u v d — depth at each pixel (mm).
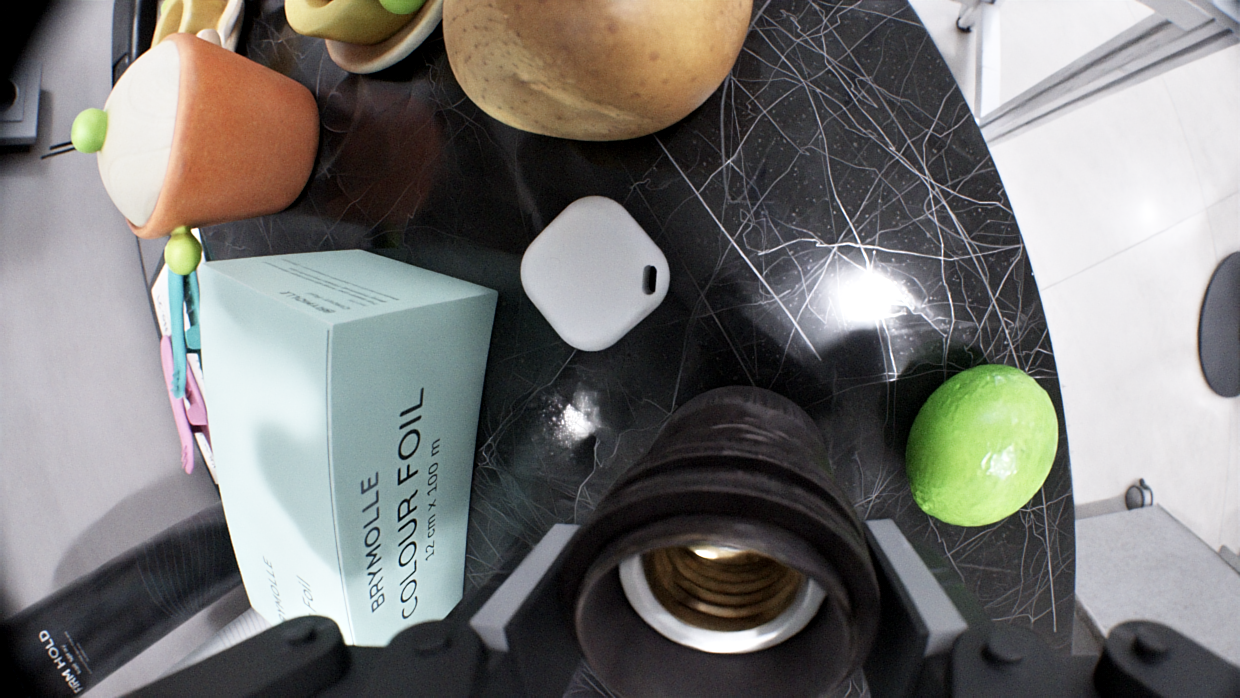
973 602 52
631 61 69
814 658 62
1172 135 547
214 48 89
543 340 143
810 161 112
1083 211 674
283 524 103
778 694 62
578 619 61
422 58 130
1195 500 688
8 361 112
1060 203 688
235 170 110
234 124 101
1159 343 669
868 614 54
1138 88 552
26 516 105
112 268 199
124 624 110
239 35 140
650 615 76
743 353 129
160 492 203
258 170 120
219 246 179
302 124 132
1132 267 661
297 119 129
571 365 142
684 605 80
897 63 99
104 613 102
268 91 113
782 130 112
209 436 211
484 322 139
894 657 50
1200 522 688
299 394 87
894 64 99
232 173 110
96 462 164
